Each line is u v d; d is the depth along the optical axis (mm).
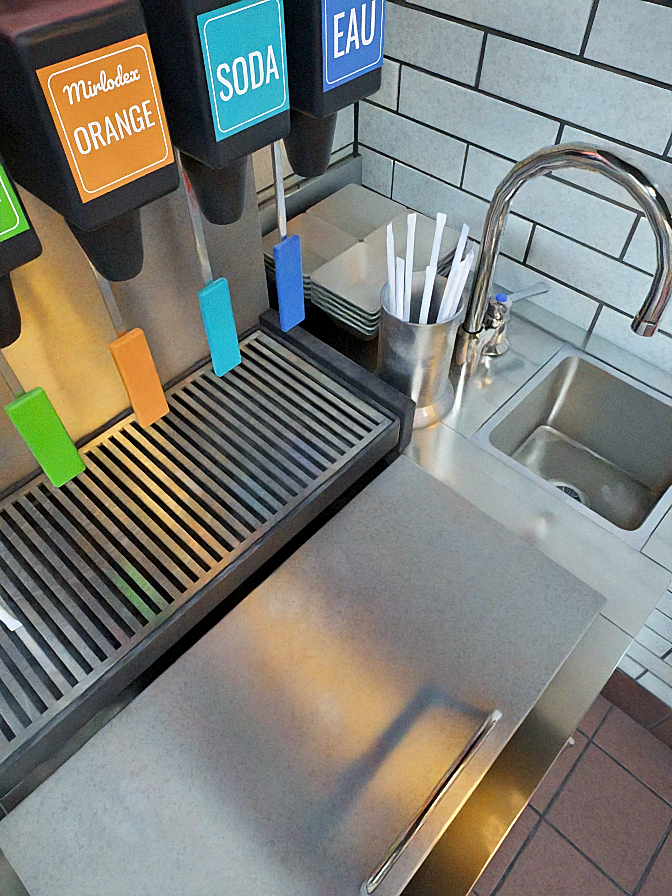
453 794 497
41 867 466
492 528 647
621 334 830
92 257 383
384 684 549
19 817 486
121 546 617
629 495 867
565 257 821
